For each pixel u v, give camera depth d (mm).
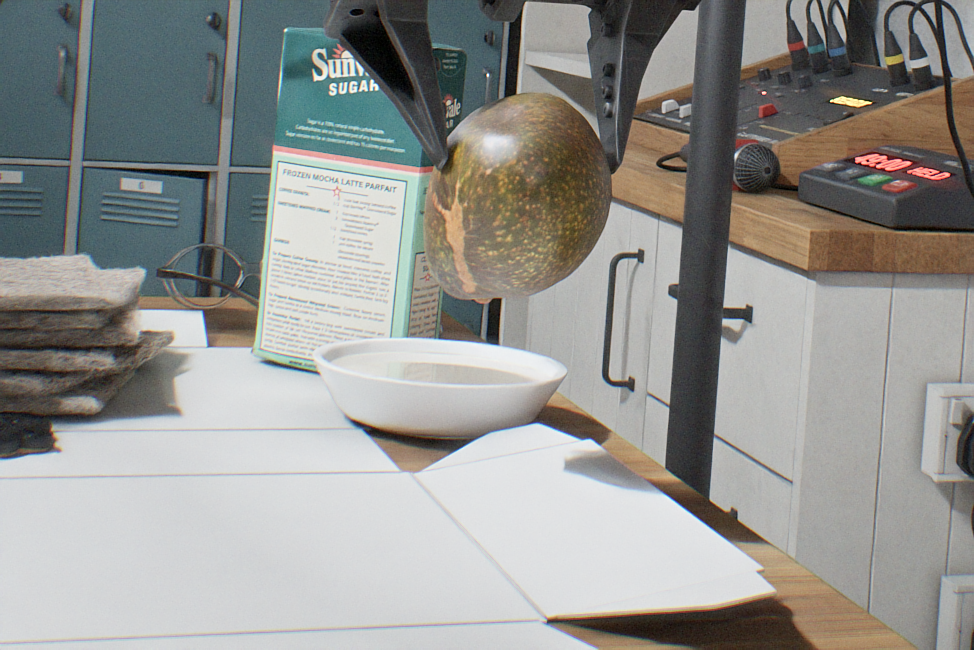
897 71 2469
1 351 937
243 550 745
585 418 1017
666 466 1544
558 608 701
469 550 767
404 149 1051
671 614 713
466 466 878
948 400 1891
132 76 4309
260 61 4401
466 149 806
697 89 1536
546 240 801
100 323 953
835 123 2287
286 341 1072
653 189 2261
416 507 821
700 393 1532
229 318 1219
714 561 733
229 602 685
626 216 2381
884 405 1922
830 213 2022
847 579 1914
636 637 685
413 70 814
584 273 2508
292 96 1077
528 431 923
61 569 707
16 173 4232
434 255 833
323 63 1071
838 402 1904
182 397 989
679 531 769
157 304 1248
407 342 1029
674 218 2196
